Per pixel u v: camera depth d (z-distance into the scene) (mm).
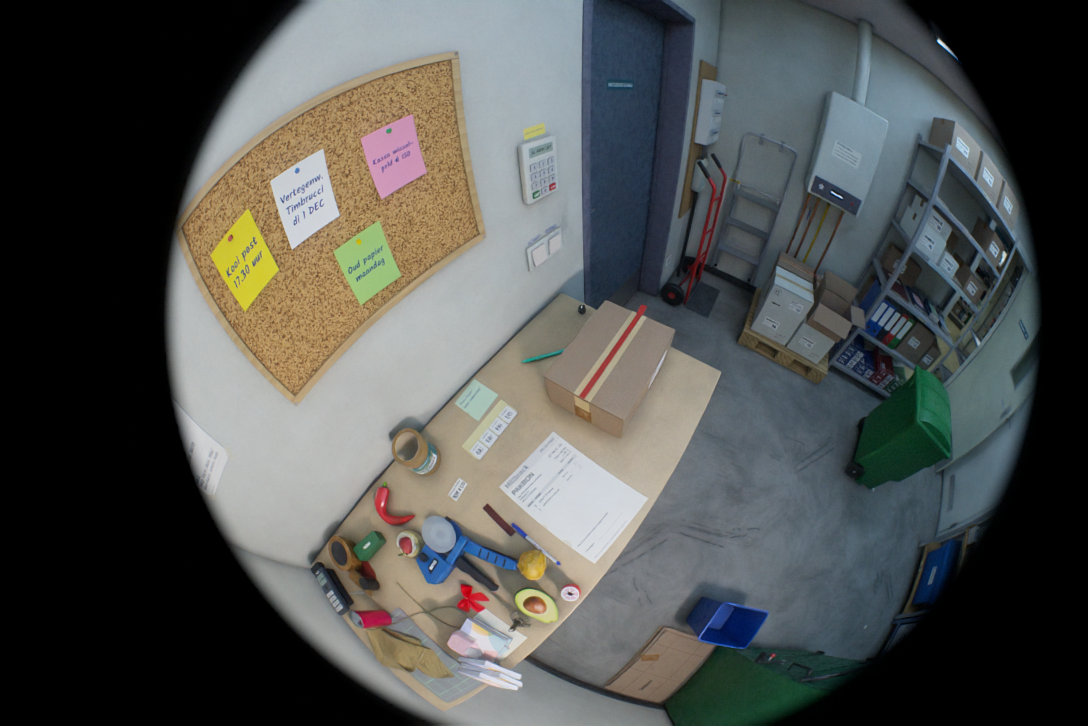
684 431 708
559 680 462
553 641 706
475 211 565
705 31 969
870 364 1601
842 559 815
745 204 1985
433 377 666
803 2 537
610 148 1160
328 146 217
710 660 537
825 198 1325
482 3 252
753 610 664
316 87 133
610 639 732
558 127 653
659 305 2293
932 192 618
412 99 301
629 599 915
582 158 803
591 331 767
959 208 616
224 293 112
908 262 1156
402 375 566
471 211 560
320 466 356
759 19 863
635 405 658
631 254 1942
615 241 1643
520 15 334
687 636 702
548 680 436
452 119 395
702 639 552
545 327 940
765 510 1203
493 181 580
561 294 1046
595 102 912
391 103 272
